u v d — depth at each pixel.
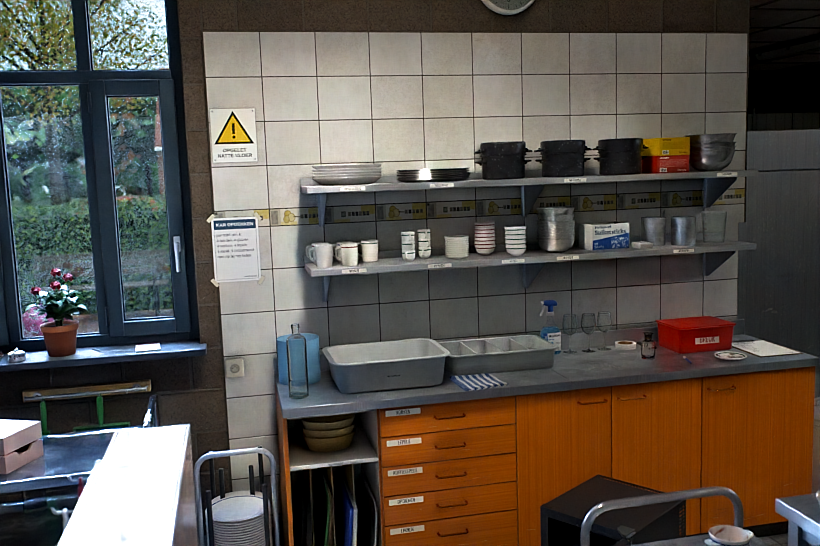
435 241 3.924
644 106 4.083
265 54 3.648
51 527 3.074
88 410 3.658
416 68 3.806
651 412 3.639
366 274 3.868
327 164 3.766
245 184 3.695
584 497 3.252
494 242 3.852
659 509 3.116
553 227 3.802
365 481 3.720
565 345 4.104
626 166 3.820
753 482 3.802
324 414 3.327
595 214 4.093
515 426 3.501
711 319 4.079
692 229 3.958
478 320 4.022
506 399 3.477
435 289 3.952
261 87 3.661
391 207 3.857
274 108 3.684
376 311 3.900
